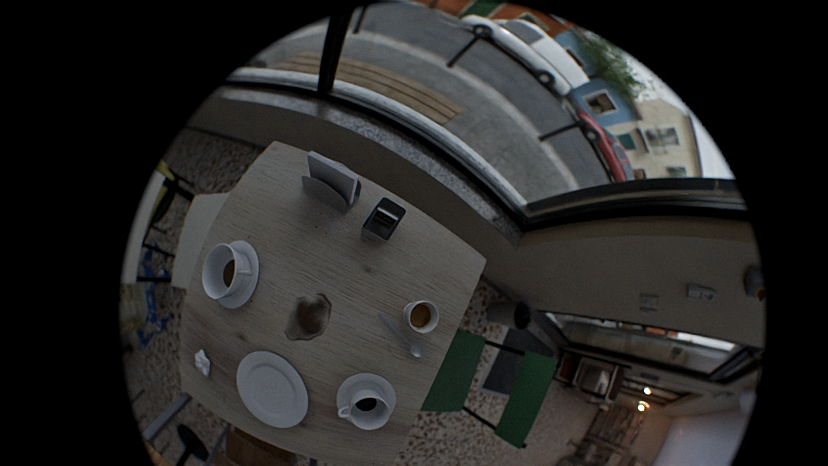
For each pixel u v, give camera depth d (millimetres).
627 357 1280
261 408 267
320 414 351
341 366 372
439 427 1436
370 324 395
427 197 772
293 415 307
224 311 219
